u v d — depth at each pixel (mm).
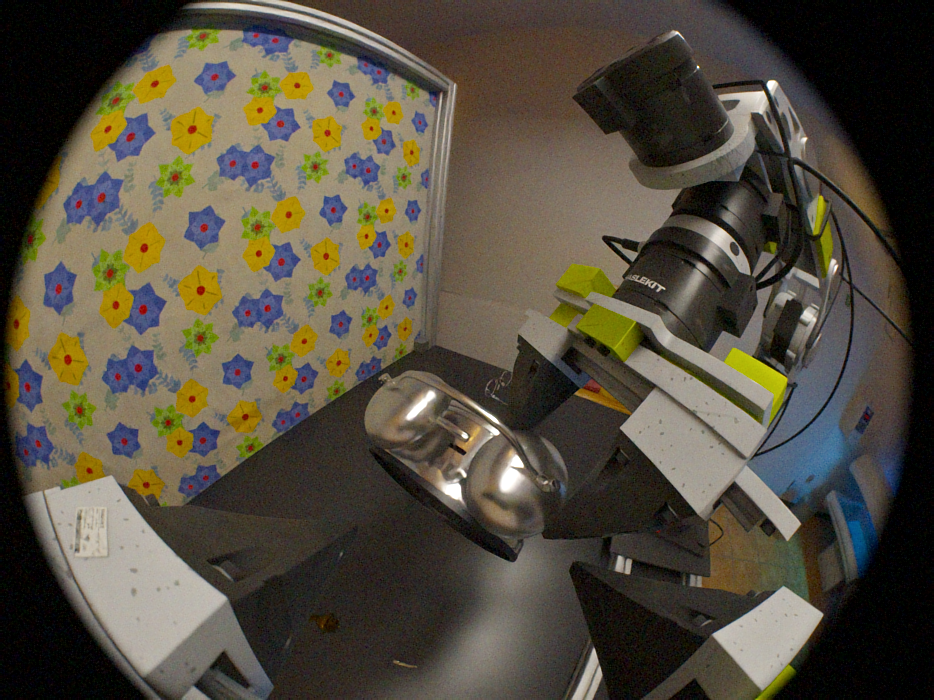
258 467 401
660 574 272
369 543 330
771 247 78
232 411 366
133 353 179
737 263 67
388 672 168
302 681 124
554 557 328
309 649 169
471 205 1336
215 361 317
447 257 1565
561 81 745
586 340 106
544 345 144
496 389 707
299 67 189
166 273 200
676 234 81
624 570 273
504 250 1374
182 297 236
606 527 75
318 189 370
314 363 520
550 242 1231
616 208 983
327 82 249
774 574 452
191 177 172
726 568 667
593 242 1121
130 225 120
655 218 904
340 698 119
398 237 608
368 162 430
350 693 130
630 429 78
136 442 191
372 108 358
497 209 1280
